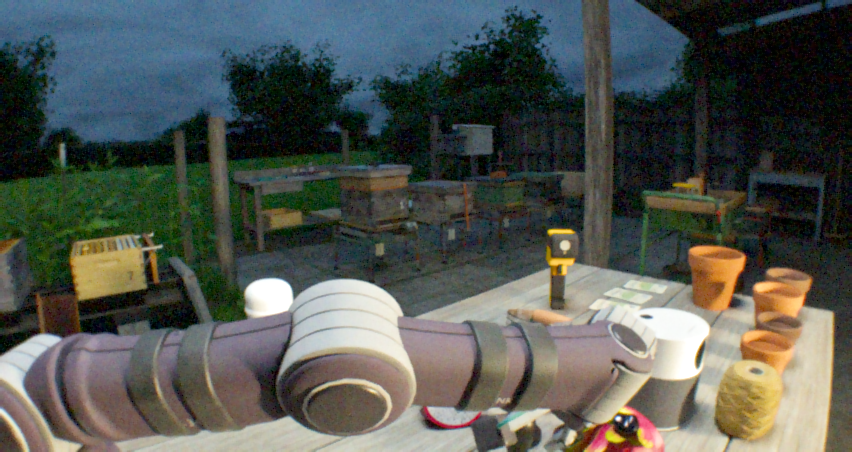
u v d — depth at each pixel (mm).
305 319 183
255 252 4939
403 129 16401
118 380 166
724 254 977
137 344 177
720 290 902
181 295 2846
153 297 2475
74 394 159
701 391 608
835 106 4340
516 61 16519
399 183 3925
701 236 2989
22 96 28267
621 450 417
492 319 977
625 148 7090
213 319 2873
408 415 617
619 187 7241
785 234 4962
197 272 4044
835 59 4224
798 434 452
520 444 459
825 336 705
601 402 215
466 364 191
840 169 4404
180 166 4079
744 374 485
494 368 192
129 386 164
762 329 637
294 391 165
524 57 15863
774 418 466
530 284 1202
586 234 2440
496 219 4880
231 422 177
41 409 161
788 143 4907
